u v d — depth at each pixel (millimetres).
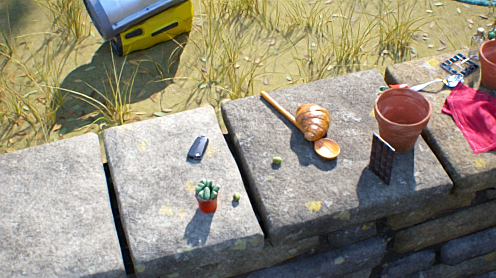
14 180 1682
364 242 1776
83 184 1666
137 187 1654
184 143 1749
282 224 1564
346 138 1739
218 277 1662
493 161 1667
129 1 2948
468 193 1685
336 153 1683
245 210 1595
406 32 3098
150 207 1611
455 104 1787
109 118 2840
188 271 1618
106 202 1627
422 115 1668
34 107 2775
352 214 1597
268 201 1611
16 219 1597
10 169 1708
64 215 1602
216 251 1540
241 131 1770
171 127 1790
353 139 1736
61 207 1618
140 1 2966
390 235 1803
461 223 1833
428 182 1631
